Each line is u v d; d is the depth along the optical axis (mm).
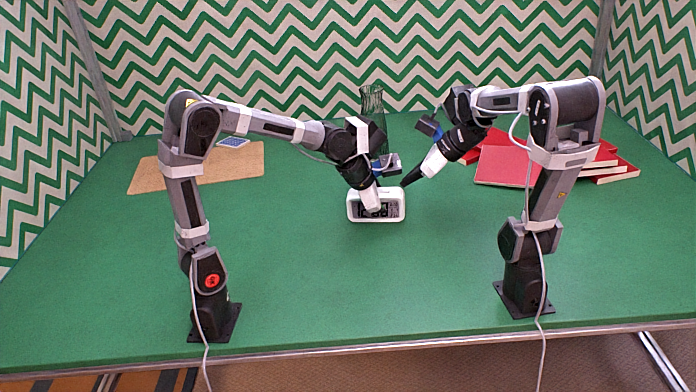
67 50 1521
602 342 1764
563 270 1036
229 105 827
